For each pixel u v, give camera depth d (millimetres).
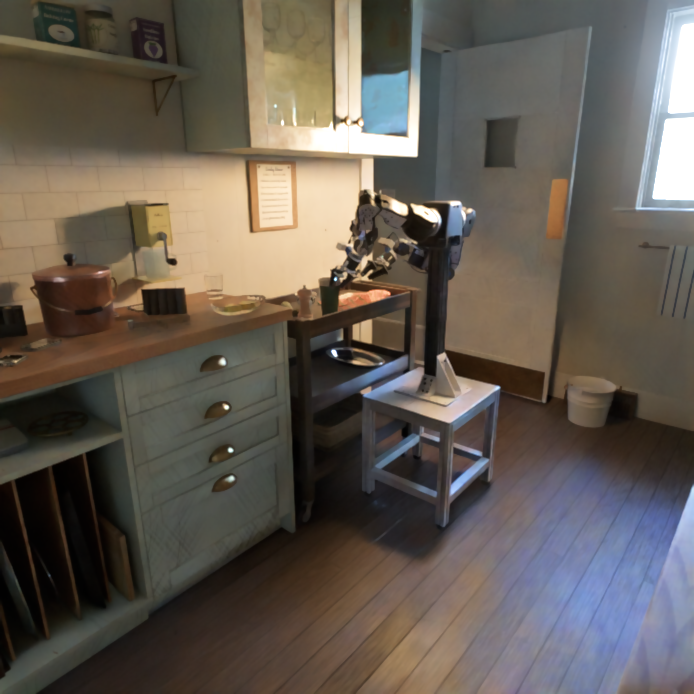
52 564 1536
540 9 2850
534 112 2828
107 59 1438
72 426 1427
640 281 2846
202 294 1971
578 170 2916
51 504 1397
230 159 2005
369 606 1683
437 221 1865
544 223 2940
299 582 1786
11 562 1493
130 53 1646
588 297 3041
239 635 1579
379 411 2103
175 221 1868
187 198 1887
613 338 3005
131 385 1389
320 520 2111
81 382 1498
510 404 3191
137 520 1484
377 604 1691
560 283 2965
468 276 3322
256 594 1735
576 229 2996
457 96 3094
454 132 3159
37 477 1423
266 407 1792
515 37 2967
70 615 1507
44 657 1374
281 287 2339
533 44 2753
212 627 1608
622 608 1669
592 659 1493
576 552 1921
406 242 2092
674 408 2870
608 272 2940
